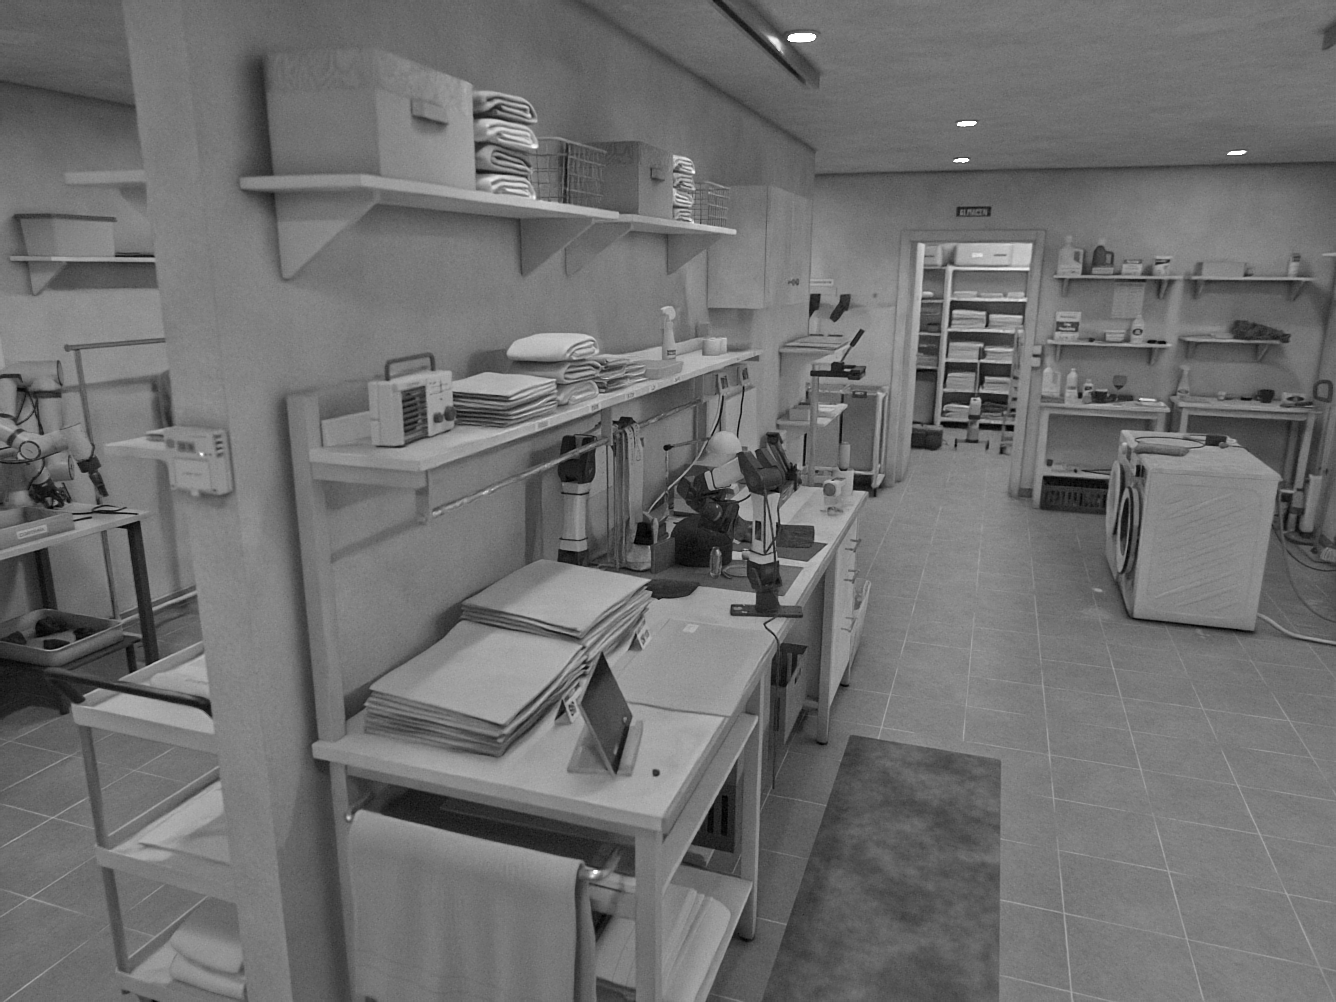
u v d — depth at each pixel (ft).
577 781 5.683
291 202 5.424
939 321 36.706
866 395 24.436
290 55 5.099
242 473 5.410
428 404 5.991
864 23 9.611
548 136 8.584
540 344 7.423
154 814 7.511
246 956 6.296
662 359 10.248
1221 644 15.397
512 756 5.967
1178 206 22.477
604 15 9.387
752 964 8.241
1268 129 16.542
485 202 6.137
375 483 5.544
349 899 6.406
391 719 6.170
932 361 35.848
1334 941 8.584
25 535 11.729
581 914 5.481
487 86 7.529
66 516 12.233
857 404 24.781
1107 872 9.542
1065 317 23.472
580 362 7.632
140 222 15.343
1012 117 15.466
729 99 13.824
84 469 12.208
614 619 7.541
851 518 11.718
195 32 4.839
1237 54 10.848
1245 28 9.686
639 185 8.672
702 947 7.213
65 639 13.516
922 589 17.924
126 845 7.169
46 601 14.155
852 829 10.207
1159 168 22.426
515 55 7.901
